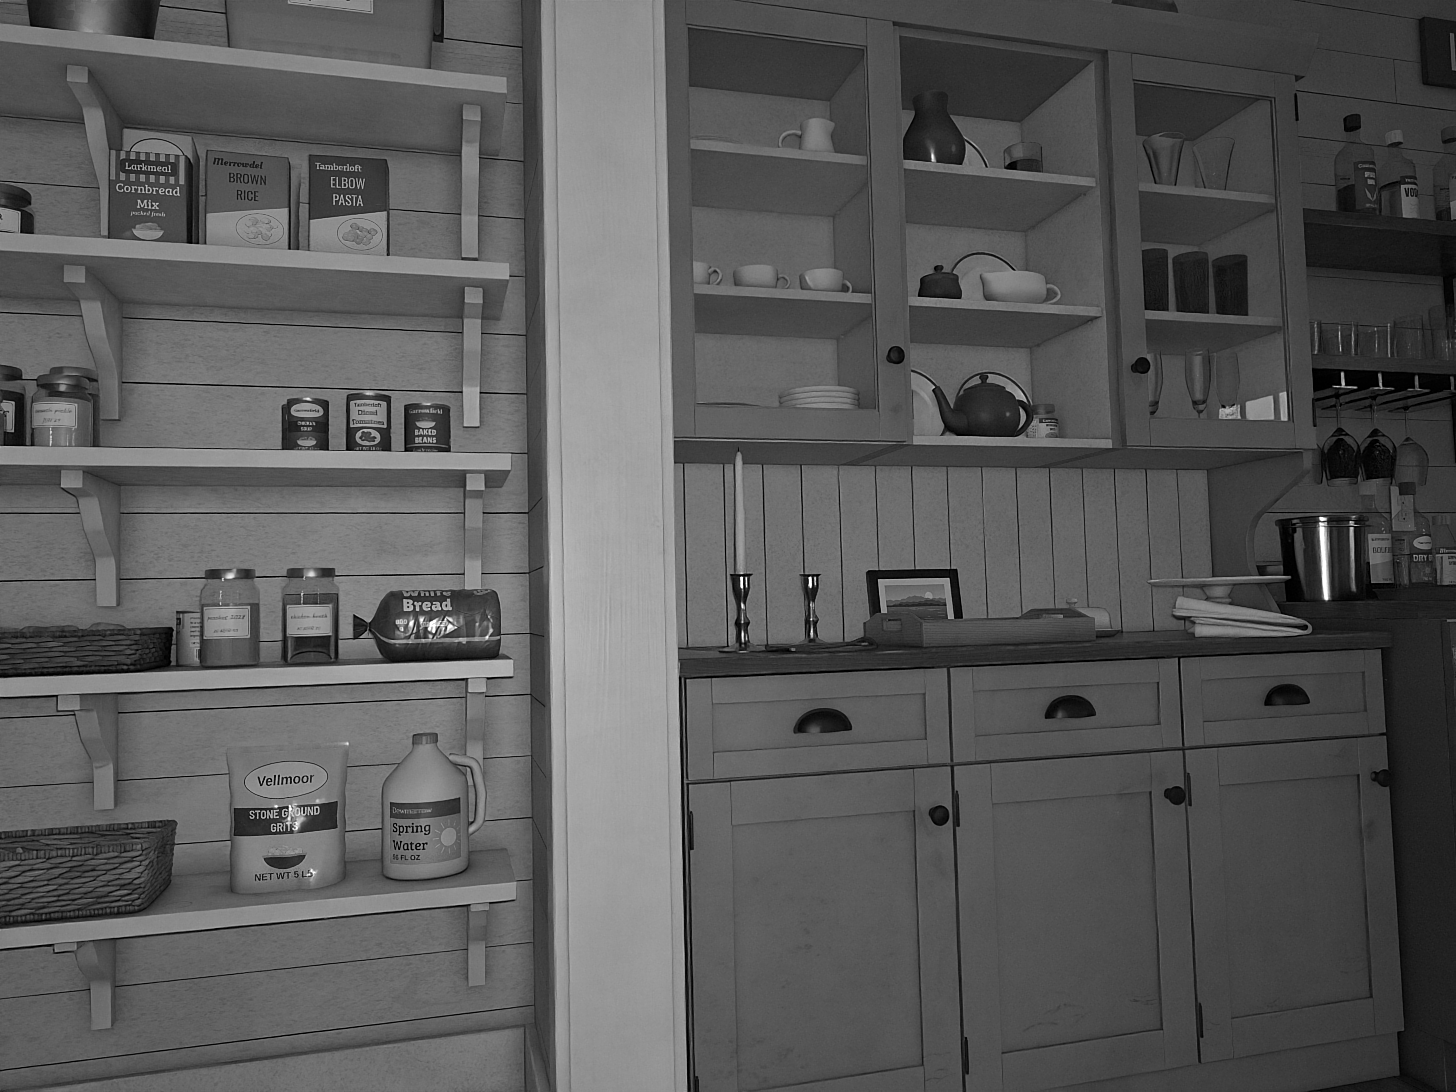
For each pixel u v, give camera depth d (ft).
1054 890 6.235
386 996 6.671
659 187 5.406
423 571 6.899
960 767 6.099
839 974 5.853
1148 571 8.208
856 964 5.883
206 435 6.607
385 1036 6.653
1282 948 6.628
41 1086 6.126
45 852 5.465
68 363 6.428
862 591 7.567
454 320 7.057
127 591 6.432
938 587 7.460
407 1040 6.657
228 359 6.669
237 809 5.983
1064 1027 6.194
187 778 6.453
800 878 5.830
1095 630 7.254
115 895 5.554
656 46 5.451
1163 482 8.297
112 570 6.332
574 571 5.147
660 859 5.166
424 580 6.896
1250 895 6.591
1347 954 6.754
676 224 6.305
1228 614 6.683
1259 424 7.329
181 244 5.788
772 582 7.393
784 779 5.816
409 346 6.967
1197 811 6.499
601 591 5.176
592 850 5.083
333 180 6.189
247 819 5.974
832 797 5.882
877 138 6.695
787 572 7.427
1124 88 7.214
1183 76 7.352
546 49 5.297
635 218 5.345
